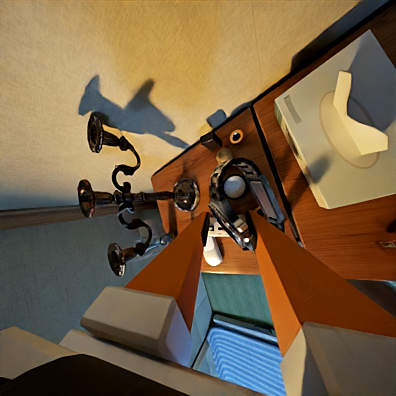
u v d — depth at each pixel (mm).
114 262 243
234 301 1188
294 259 50
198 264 72
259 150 292
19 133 217
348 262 230
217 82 230
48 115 203
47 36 130
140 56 166
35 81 160
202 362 1061
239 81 241
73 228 655
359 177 180
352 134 175
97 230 735
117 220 838
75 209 669
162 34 152
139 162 292
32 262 525
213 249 372
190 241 71
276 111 244
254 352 1019
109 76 177
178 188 438
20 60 141
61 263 588
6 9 111
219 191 79
